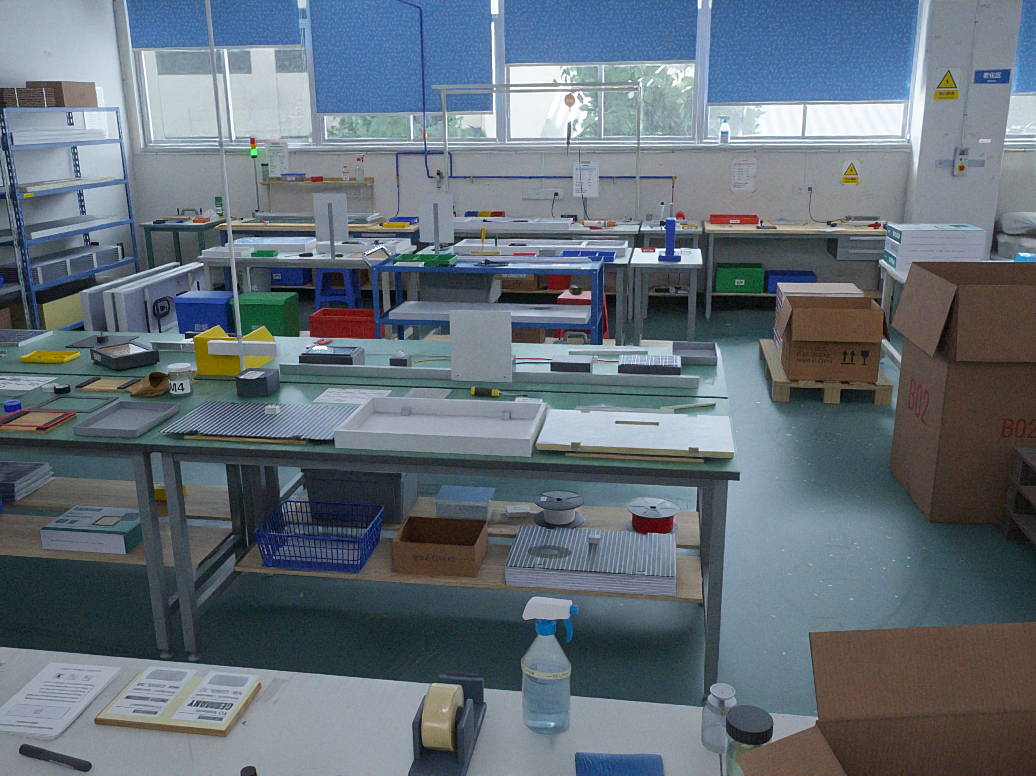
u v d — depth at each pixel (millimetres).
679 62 8134
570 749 1617
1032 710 1318
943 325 3931
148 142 9250
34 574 3799
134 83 9031
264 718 1709
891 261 6311
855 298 6060
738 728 1403
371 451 2857
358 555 3359
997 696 1319
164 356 3990
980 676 1325
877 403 5795
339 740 1647
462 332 3530
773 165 8303
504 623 3397
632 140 8546
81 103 7739
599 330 6043
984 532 4068
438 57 8448
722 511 2739
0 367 3848
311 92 8887
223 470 4870
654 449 2747
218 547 3616
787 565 3799
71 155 8288
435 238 6363
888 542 3987
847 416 5593
